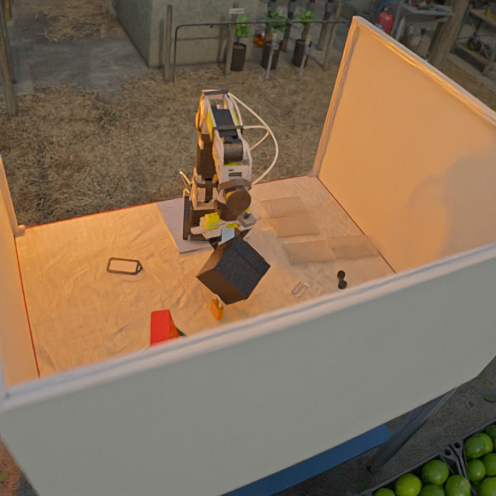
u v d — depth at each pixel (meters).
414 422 1.571
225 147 1.160
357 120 1.612
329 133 1.777
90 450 0.604
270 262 1.555
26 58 3.985
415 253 1.496
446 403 2.182
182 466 0.792
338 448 1.723
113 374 0.506
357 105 1.592
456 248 1.332
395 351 0.836
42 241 1.478
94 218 1.581
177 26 3.930
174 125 3.490
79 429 0.552
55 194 2.798
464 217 1.281
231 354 0.576
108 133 3.311
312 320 0.604
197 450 0.764
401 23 4.330
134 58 4.209
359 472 1.900
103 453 0.626
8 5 4.435
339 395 0.872
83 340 1.257
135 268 1.454
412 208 1.465
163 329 1.068
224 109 1.272
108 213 1.607
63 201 2.766
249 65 4.403
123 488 0.755
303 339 0.632
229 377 0.618
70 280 1.389
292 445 0.981
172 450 0.720
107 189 2.892
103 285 1.395
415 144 1.391
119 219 1.594
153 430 0.638
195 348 0.545
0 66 3.050
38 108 3.428
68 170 2.973
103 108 3.544
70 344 1.242
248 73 4.273
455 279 0.726
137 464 0.703
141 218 1.612
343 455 1.706
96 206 2.776
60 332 1.262
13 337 0.835
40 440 0.532
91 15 4.840
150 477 0.768
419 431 2.063
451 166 1.284
